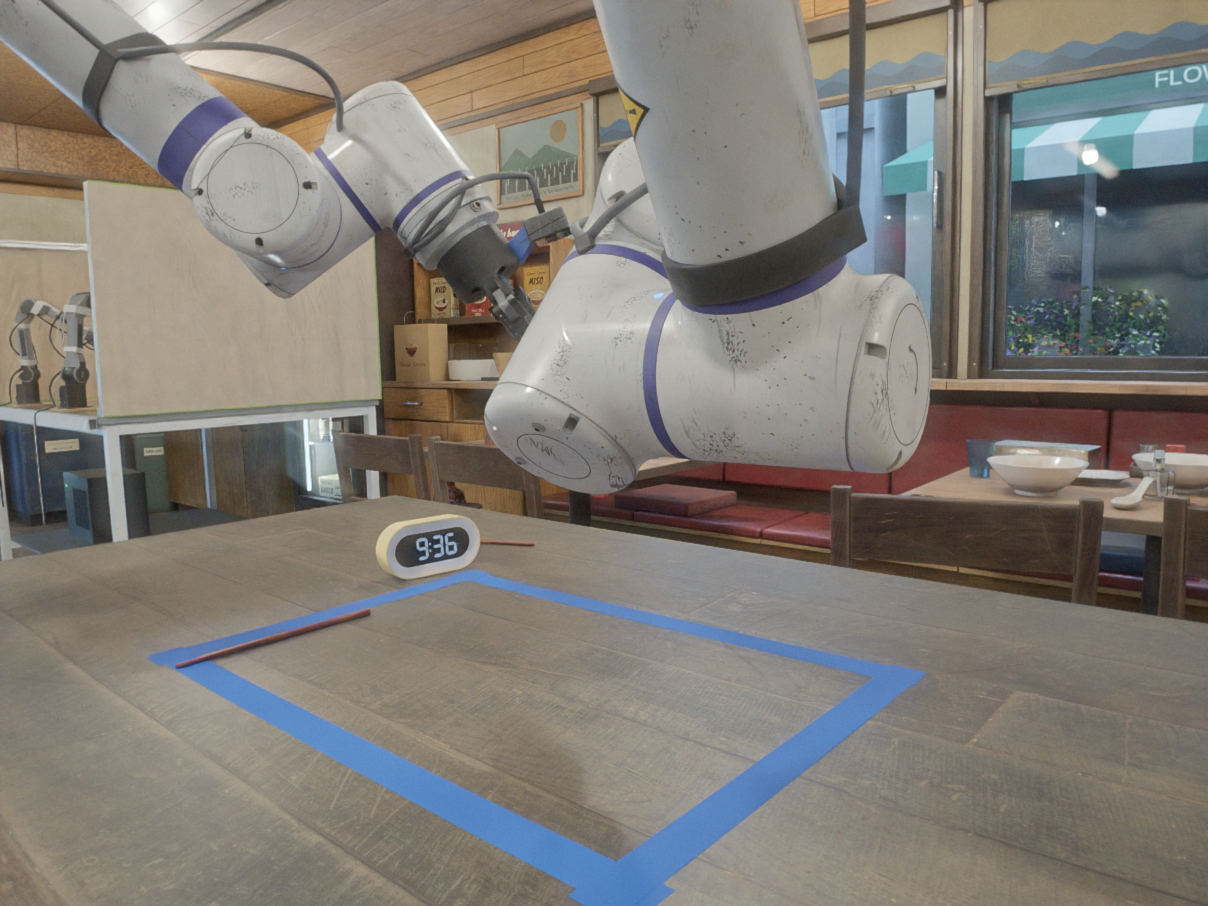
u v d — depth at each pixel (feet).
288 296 2.758
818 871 1.592
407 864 1.635
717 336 1.343
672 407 1.455
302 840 1.717
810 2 9.739
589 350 1.546
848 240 1.267
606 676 2.601
